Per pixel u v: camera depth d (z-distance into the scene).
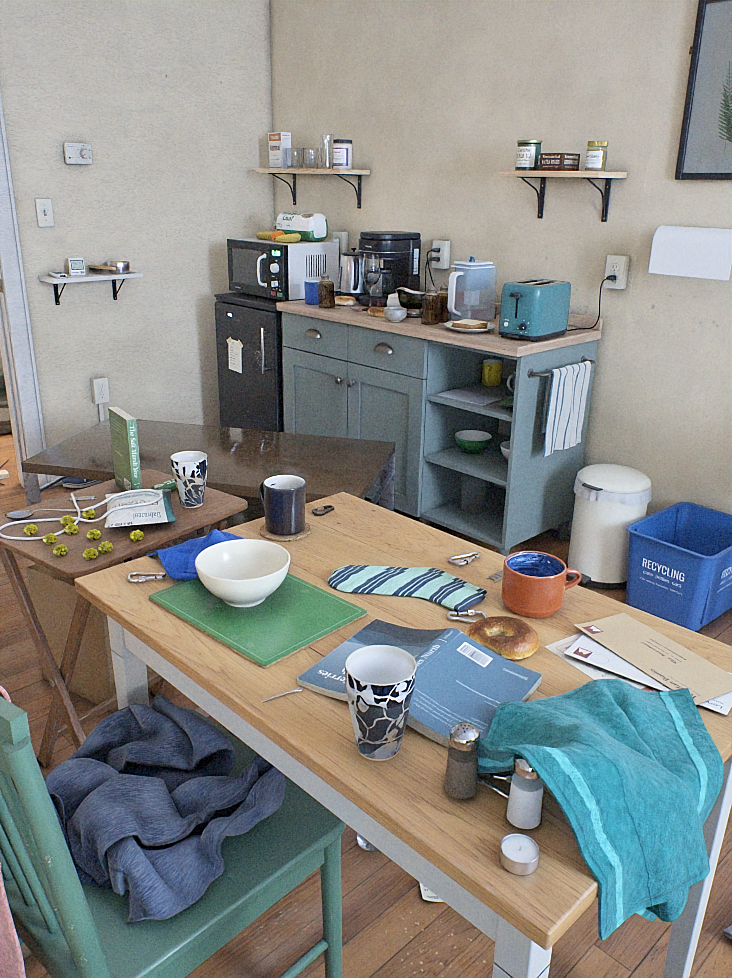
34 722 2.175
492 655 1.133
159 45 3.624
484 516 3.266
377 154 3.681
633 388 3.049
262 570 1.343
